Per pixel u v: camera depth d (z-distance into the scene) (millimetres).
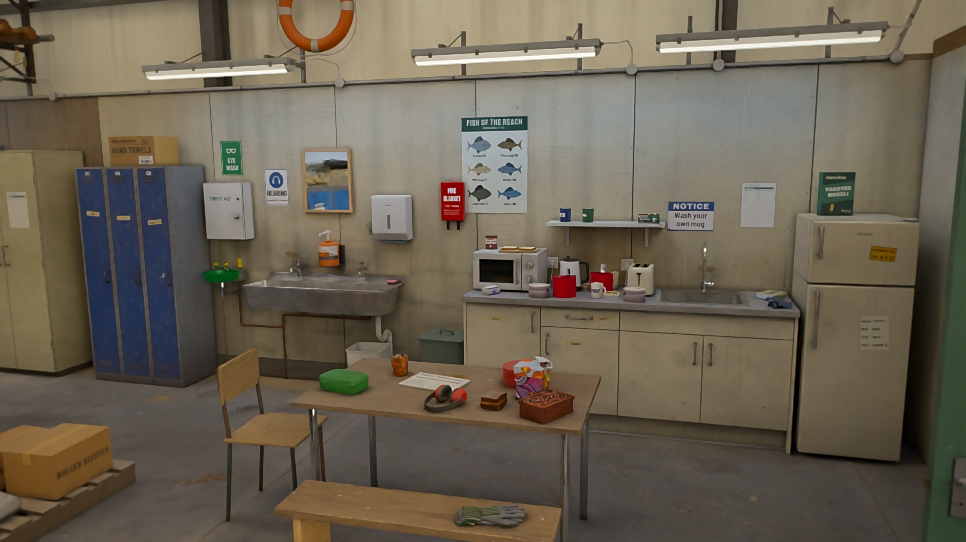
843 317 4006
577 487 3849
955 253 1591
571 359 4550
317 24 5573
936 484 1676
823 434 4134
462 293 5318
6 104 6284
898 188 4385
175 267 5502
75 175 5622
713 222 4728
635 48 4924
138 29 6046
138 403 5294
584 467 3449
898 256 3880
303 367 5817
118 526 3477
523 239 5120
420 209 5311
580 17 4990
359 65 5523
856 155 4423
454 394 3002
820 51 4606
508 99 4995
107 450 3836
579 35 4847
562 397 2910
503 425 2823
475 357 4739
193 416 5006
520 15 5103
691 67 4597
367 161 5375
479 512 2618
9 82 6546
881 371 3993
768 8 4648
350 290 5129
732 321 4229
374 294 5078
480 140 5096
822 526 3413
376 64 5480
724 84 4579
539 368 3039
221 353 6030
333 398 3138
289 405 5217
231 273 5539
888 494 3734
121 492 3842
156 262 5526
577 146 4908
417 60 4650
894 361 3966
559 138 4935
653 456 4247
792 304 4169
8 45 5969
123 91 5910
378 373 3510
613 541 3295
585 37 5003
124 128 5962
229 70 5059
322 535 2893
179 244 5537
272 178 5629
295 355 5822
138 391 5579
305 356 5796
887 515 3513
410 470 4084
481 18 5190
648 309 4321
